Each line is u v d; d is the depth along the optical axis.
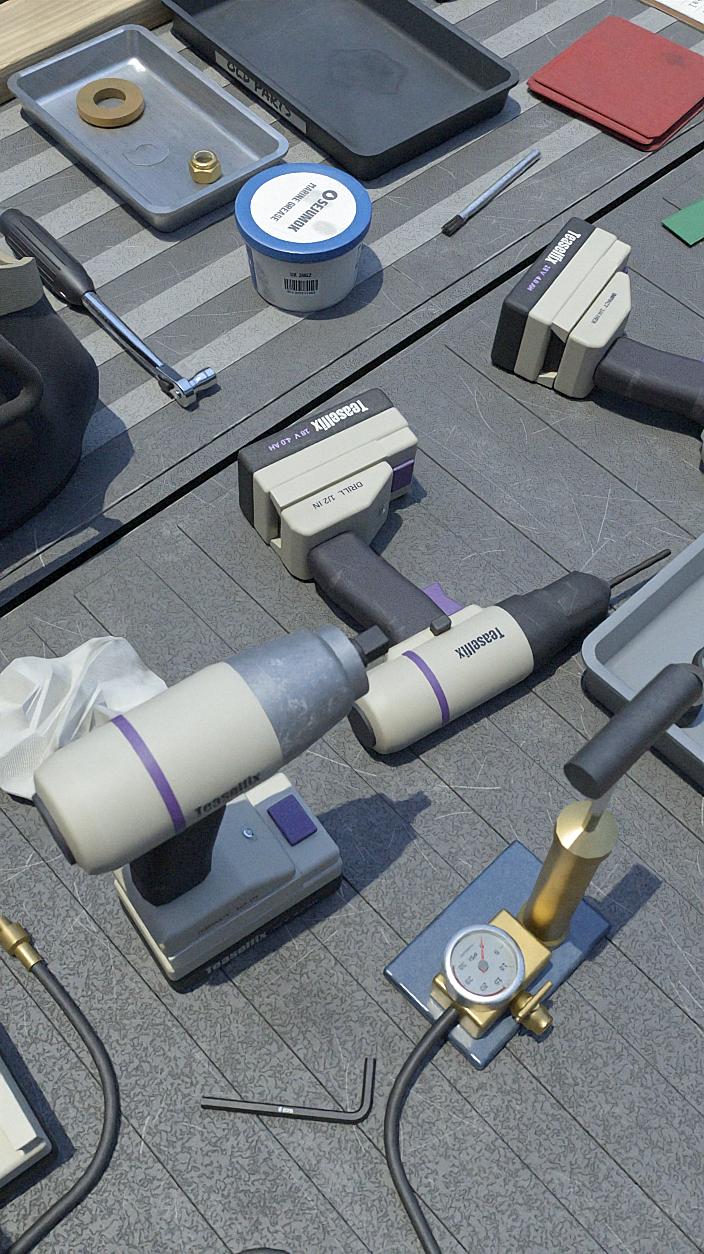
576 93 1.261
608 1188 0.736
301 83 1.278
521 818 0.858
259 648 0.635
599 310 1.026
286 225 1.054
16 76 1.223
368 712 0.843
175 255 1.143
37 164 1.205
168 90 1.267
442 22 1.280
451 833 0.853
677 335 1.113
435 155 1.226
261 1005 0.786
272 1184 0.731
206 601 0.950
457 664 0.857
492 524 0.996
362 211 1.065
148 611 0.941
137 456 1.015
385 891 0.828
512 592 0.959
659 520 1.002
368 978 0.799
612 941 0.814
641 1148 0.746
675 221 1.186
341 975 0.797
